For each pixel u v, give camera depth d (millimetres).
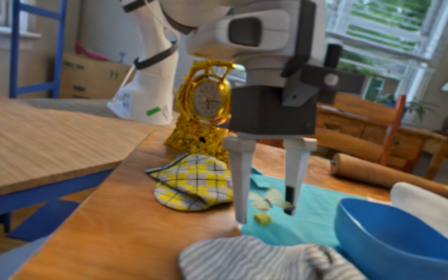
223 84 431
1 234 1219
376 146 908
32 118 667
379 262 238
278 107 270
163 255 229
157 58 815
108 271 200
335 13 2118
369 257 244
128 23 2054
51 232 1294
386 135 907
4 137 537
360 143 910
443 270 233
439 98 2232
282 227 314
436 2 2142
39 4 1584
